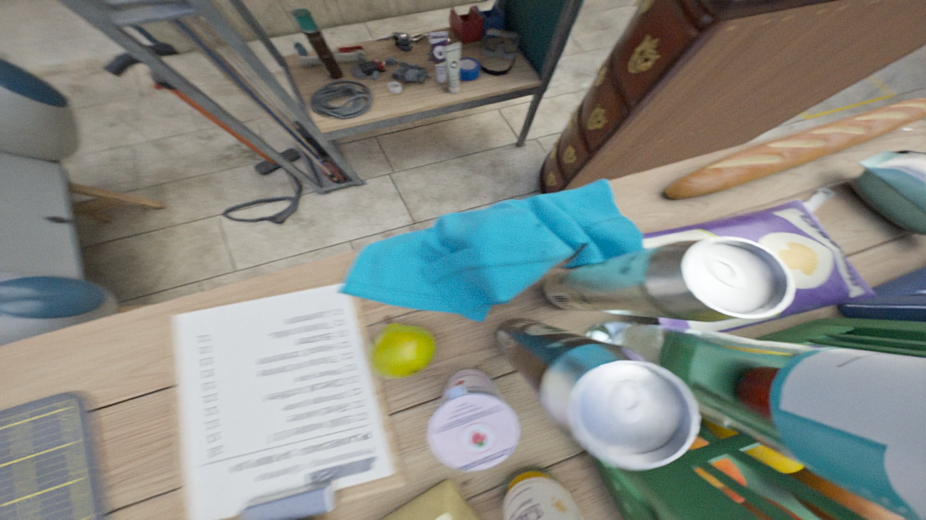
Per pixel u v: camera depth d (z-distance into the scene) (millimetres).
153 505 204
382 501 210
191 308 244
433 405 230
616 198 293
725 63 493
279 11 1341
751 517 101
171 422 219
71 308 516
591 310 186
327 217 1172
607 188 281
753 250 102
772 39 462
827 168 315
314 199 1193
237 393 223
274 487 206
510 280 178
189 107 1304
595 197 284
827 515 180
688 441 81
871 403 76
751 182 305
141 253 1098
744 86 598
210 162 1224
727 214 293
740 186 303
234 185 1197
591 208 284
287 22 1396
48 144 729
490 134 1326
